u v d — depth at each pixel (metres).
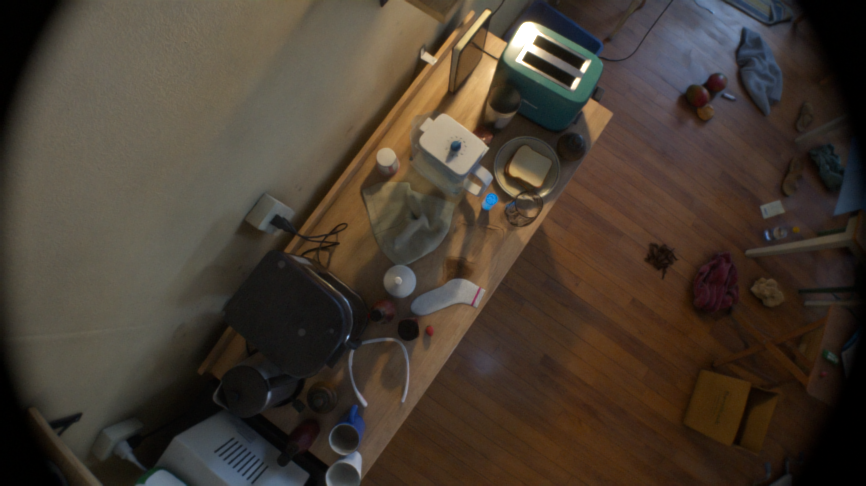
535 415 1.841
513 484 1.799
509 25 1.777
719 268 1.854
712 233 1.954
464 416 1.840
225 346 1.021
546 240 1.947
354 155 1.129
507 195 1.090
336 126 0.915
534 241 1.947
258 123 0.650
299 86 0.686
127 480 1.029
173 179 0.548
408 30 0.920
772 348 1.512
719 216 1.966
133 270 0.582
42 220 0.381
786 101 2.059
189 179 0.580
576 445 1.822
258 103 0.617
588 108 1.124
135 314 0.651
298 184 0.929
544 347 1.882
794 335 1.443
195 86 0.480
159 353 0.808
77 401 0.616
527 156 1.071
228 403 0.824
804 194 1.986
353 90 0.876
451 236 1.076
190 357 0.969
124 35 0.349
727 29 2.114
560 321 1.897
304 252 1.064
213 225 0.717
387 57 0.918
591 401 1.849
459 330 1.044
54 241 0.412
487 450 1.820
